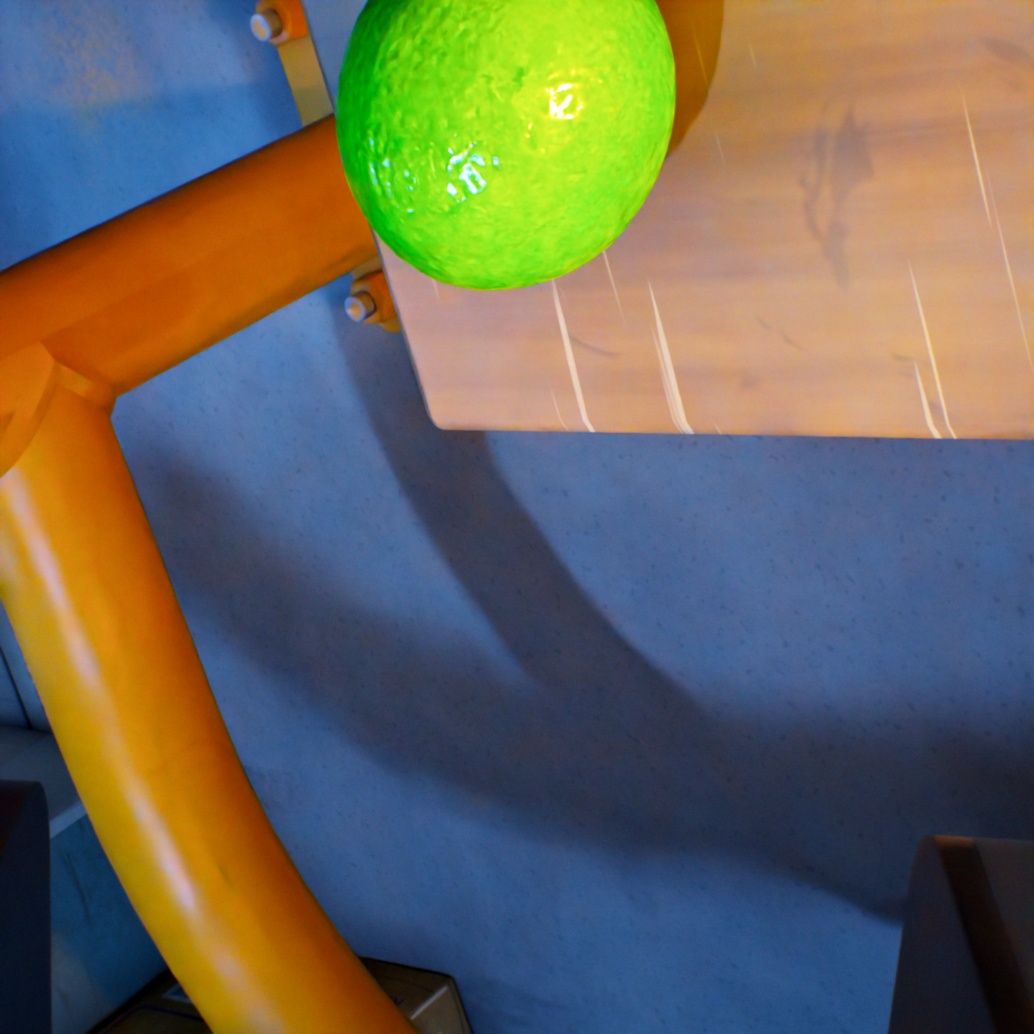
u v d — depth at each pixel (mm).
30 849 98
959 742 1340
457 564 1556
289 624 1706
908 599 1318
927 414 273
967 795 1354
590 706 1532
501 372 315
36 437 1105
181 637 1166
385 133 255
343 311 1518
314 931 1191
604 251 294
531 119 249
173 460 1709
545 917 1663
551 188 253
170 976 1896
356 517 1602
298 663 1720
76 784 1181
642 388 300
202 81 1508
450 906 1731
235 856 1176
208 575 1744
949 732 1342
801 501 1337
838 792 1421
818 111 264
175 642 1160
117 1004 1877
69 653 1136
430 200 256
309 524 1639
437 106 251
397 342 1498
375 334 1508
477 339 315
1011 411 265
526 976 1709
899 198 262
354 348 1527
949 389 269
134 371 1152
